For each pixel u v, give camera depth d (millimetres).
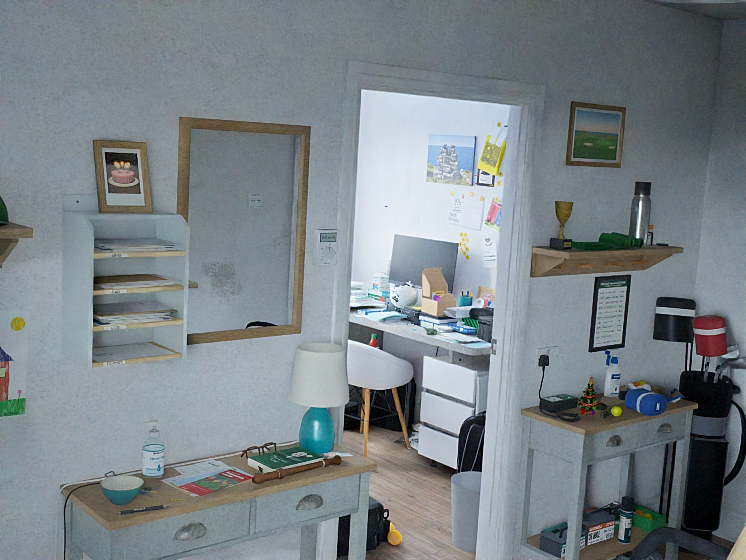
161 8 2669
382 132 6429
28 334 2556
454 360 5215
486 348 5074
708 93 4495
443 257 5831
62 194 2562
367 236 6603
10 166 2463
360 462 2980
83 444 2704
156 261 2755
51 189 2541
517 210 3768
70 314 2555
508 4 3552
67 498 2583
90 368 2685
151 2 2647
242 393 3029
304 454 2953
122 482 2599
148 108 2686
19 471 2595
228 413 3006
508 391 3858
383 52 3201
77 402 2674
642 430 3945
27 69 2456
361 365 5409
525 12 3617
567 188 3926
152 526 2517
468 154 5789
